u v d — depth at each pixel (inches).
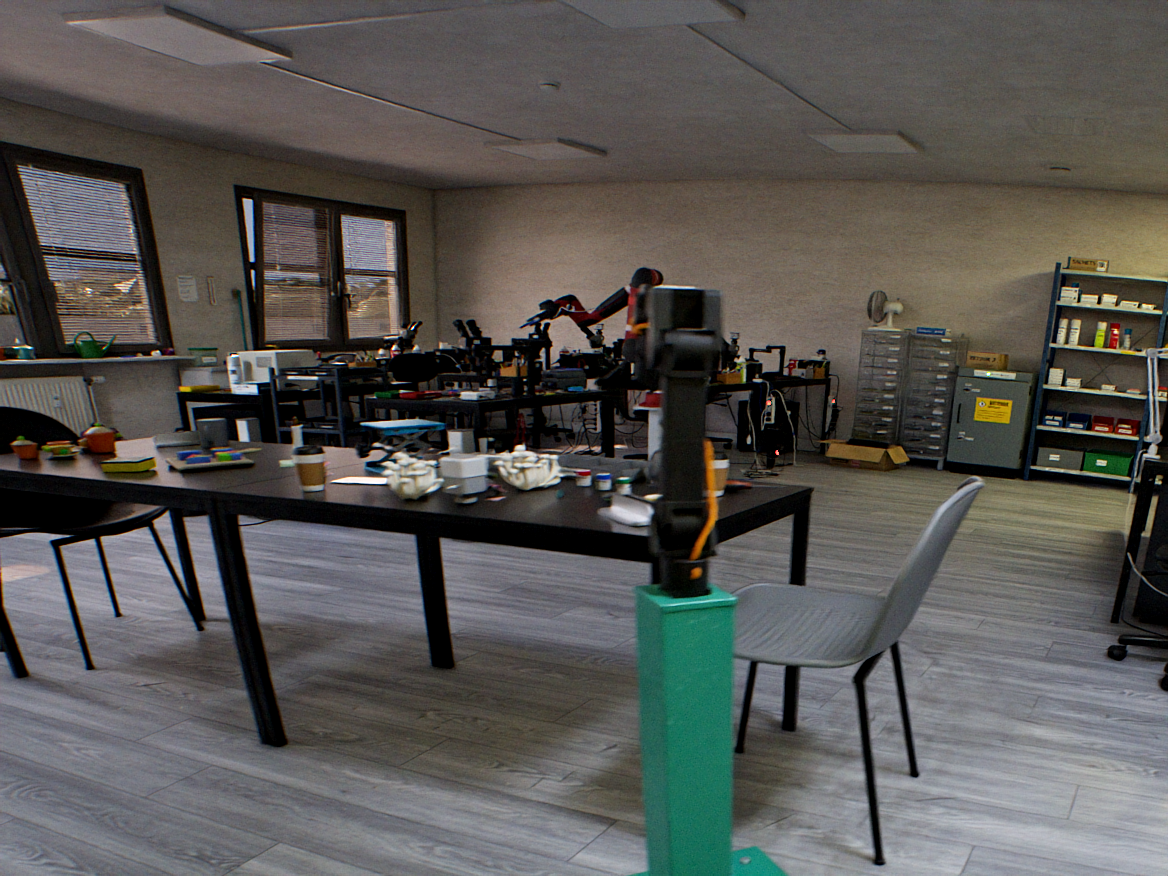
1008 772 90.17
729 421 314.51
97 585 126.36
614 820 76.12
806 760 89.49
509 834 72.55
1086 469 274.11
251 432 165.67
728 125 199.96
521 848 70.81
